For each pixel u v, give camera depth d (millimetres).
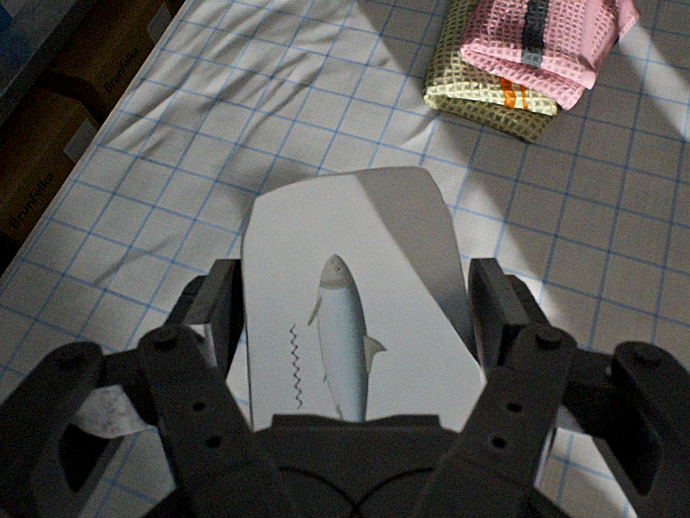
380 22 491
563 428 114
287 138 444
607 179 408
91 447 112
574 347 110
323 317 141
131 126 460
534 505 78
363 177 153
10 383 374
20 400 98
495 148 426
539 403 88
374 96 456
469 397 136
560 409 113
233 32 498
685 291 368
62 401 97
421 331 141
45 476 92
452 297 144
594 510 317
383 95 456
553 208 401
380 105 452
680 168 408
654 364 104
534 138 415
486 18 426
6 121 1044
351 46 481
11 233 1001
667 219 391
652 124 426
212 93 469
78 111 1055
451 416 135
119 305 392
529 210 402
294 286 143
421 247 148
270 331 139
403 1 500
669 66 448
